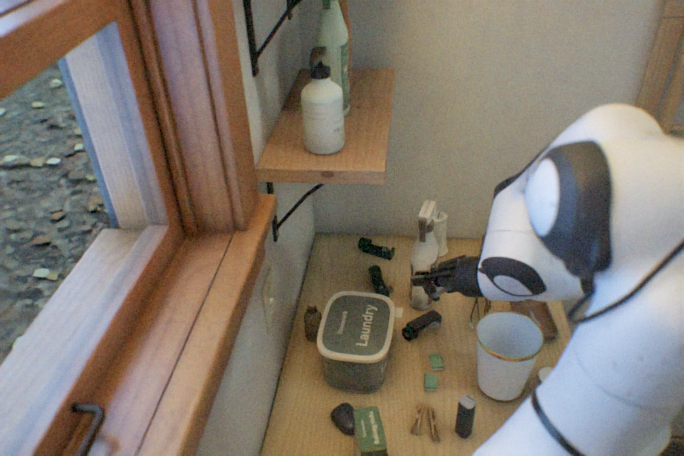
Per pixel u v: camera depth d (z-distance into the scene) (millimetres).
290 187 1291
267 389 1146
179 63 727
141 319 737
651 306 467
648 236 476
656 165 475
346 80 1086
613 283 500
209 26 700
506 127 1394
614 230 477
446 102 1378
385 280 1470
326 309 1232
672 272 477
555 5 1218
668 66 1242
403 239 1604
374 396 1184
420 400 1170
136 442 592
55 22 543
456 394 1177
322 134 976
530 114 1366
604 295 511
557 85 1317
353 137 1050
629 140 506
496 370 1094
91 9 603
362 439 969
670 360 470
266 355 1126
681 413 1895
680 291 465
